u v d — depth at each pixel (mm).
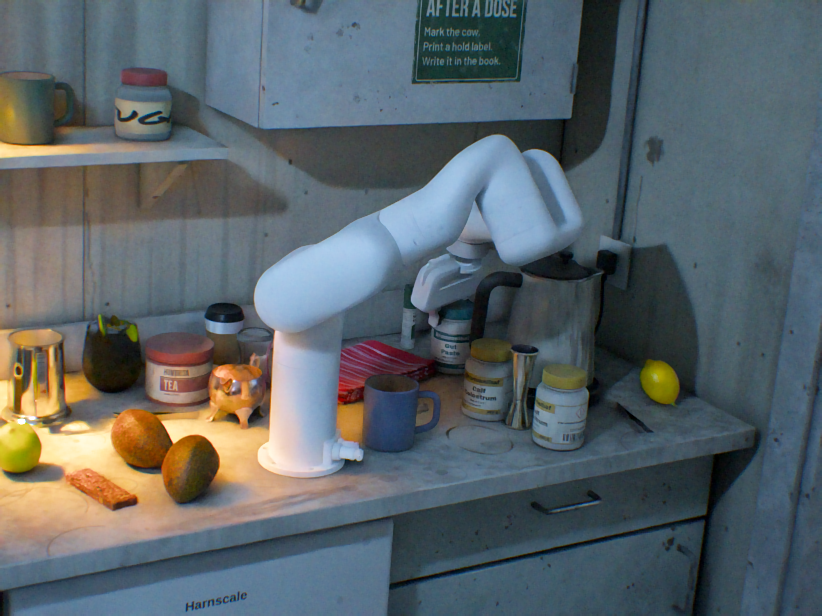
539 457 2138
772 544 2318
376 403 2096
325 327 1983
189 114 2334
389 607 2141
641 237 2560
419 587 2160
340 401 2282
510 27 2324
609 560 2351
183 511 1883
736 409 2387
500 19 2310
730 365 2390
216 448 2086
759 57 2269
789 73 2217
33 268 2275
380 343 2512
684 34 2415
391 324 2634
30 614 1780
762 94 2271
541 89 2391
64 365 2141
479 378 2241
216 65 2280
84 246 2309
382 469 2056
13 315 2281
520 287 2331
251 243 2460
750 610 2377
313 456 2020
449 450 2140
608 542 2338
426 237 1885
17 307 2280
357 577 2026
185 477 1887
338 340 1997
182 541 1829
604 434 2244
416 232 1885
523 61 2356
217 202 2405
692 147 2423
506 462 2112
